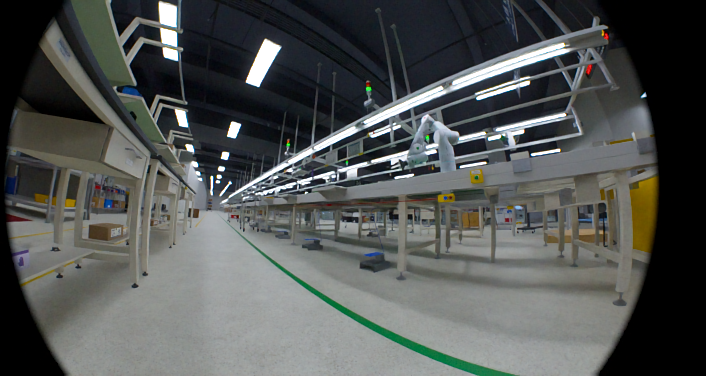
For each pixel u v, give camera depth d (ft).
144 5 5.525
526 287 2.187
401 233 4.072
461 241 9.222
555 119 4.242
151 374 0.634
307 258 5.871
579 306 0.962
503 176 2.400
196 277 2.964
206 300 2.197
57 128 0.629
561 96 2.389
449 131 4.120
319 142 9.818
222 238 8.095
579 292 1.228
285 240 9.645
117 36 1.056
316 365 1.278
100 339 0.614
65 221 3.166
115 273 1.908
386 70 15.378
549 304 1.396
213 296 2.381
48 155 0.609
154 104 4.505
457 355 1.193
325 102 21.419
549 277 2.206
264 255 5.765
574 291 1.333
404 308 2.438
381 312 2.370
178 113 12.628
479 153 7.219
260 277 3.652
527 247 5.297
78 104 0.744
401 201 4.118
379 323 2.062
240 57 14.590
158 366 0.750
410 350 1.435
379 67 14.588
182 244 5.432
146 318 1.281
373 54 14.276
